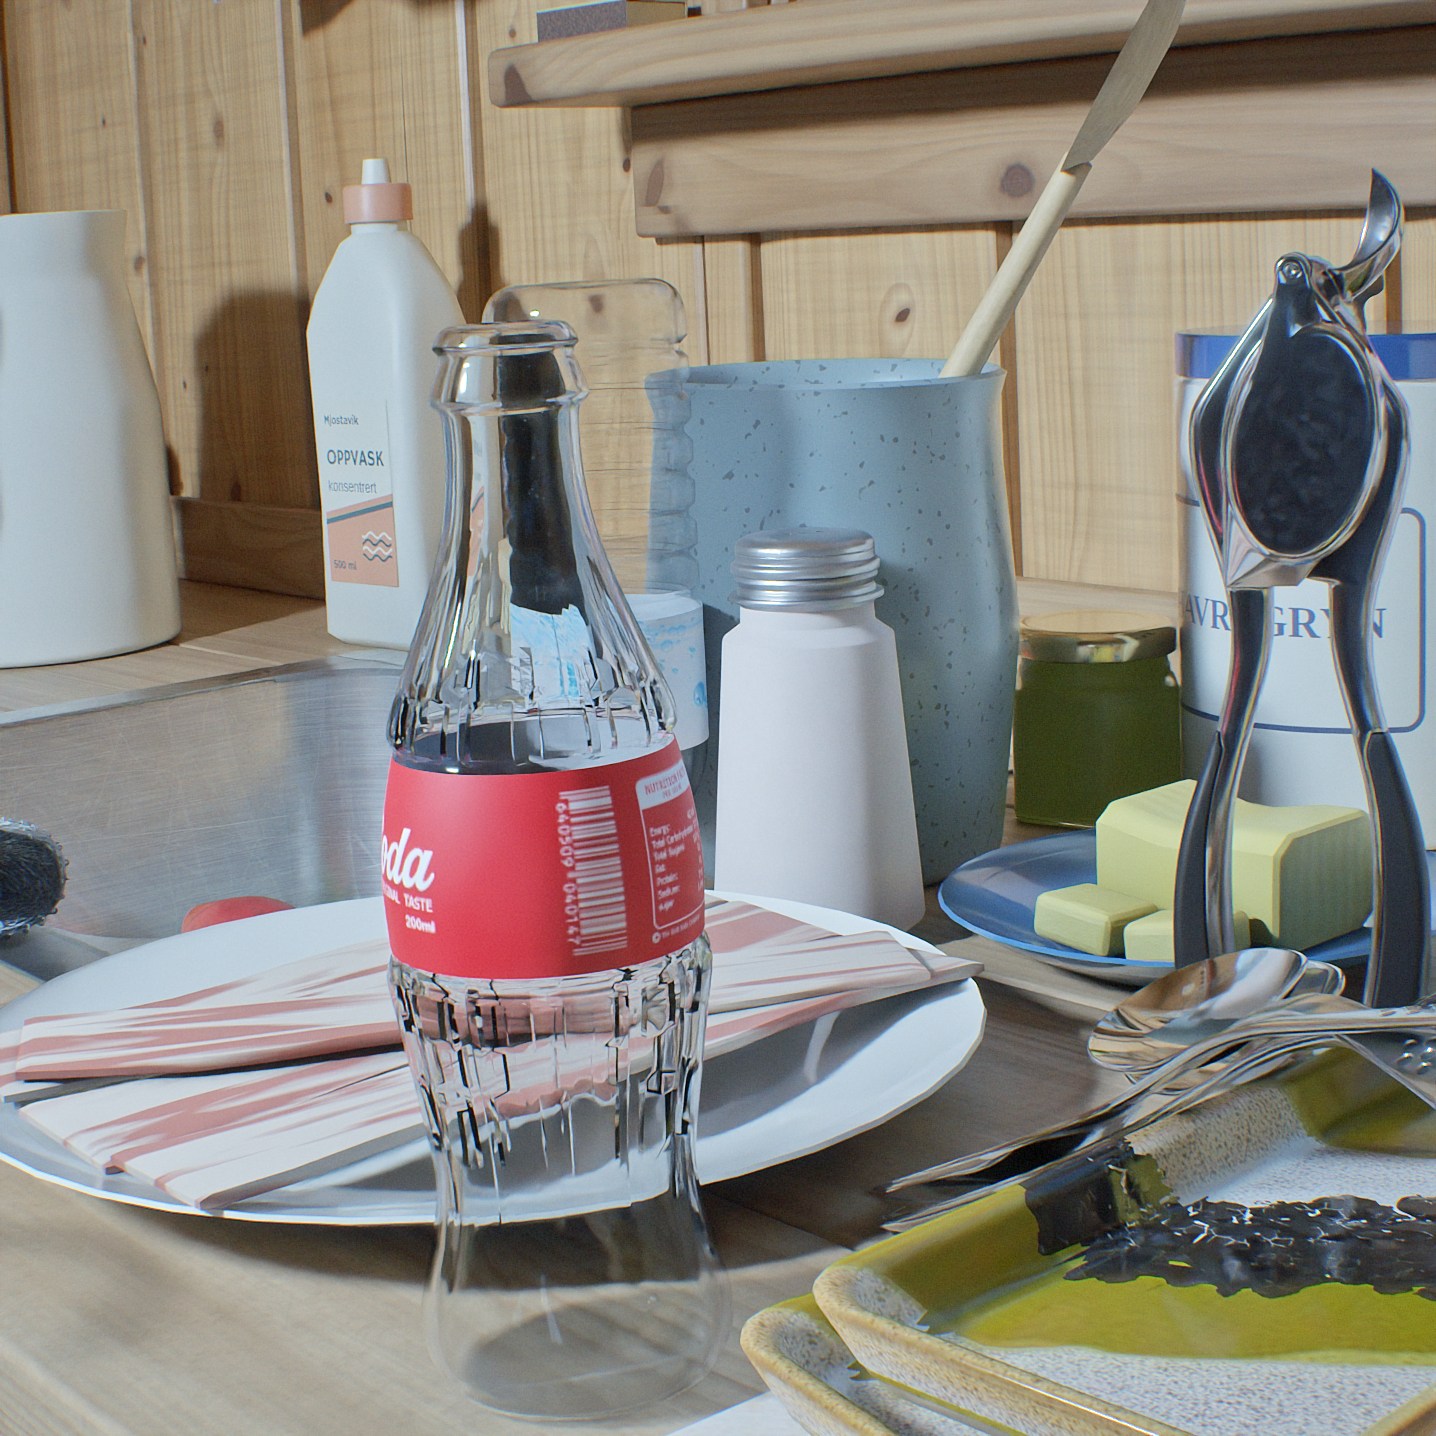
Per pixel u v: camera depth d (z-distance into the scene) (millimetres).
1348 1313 358
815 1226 466
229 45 1380
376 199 1143
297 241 1362
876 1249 364
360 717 1125
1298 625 705
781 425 668
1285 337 492
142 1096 498
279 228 1367
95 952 669
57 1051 514
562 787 368
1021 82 911
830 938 571
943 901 626
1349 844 616
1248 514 502
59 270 1169
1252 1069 432
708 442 680
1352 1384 335
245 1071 511
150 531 1213
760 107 1025
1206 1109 414
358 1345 421
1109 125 650
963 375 696
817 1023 562
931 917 674
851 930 604
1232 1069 401
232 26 1375
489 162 1211
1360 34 793
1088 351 927
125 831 1069
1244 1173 411
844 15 878
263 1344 423
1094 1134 424
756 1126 501
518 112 1179
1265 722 717
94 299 1184
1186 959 532
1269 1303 363
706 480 682
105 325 1188
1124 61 636
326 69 1305
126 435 1193
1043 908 622
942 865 701
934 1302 364
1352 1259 377
